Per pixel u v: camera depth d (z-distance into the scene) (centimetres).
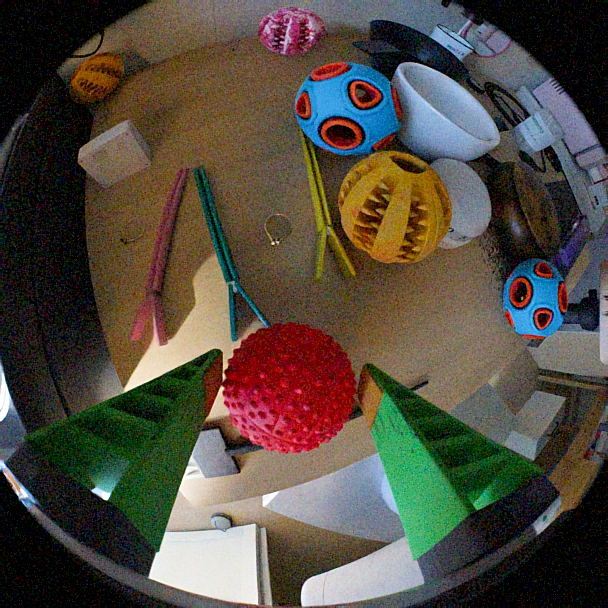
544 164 22.2
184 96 15.3
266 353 10.4
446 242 16.4
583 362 67.8
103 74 9.6
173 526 81.2
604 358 8.5
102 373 15.3
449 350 18.0
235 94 16.0
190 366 9.3
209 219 14.6
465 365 18.3
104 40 6.4
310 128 13.1
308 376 9.9
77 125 13.2
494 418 38.0
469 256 18.6
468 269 18.5
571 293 73.6
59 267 12.5
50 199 11.1
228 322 15.7
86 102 11.7
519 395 112.2
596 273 55.9
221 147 15.8
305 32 12.8
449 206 11.2
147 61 14.2
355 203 11.9
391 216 11.0
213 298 15.6
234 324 14.3
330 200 16.8
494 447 5.2
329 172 16.9
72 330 12.9
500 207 16.6
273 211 16.3
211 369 9.7
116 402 5.8
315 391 9.7
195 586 42.2
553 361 95.9
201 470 14.5
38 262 9.8
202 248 15.6
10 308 6.6
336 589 14.0
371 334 17.0
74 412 10.2
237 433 15.6
